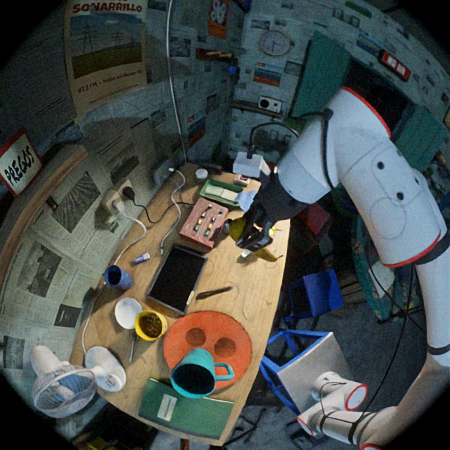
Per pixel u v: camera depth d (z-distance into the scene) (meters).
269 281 0.560
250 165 0.192
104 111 0.292
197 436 0.156
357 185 0.111
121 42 0.174
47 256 0.226
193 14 0.274
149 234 0.620
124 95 0.326
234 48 0.797
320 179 0.152
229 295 0.519
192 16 0.282
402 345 0.723
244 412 0.591
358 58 0.537
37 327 0.133
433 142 0.473
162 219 0.670
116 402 0.182
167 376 0.317
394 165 0.077
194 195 0.768
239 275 0.566
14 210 0.071
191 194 0.770
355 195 0.119
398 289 0.572
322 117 0.122
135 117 0.424
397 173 0.075
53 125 0.158
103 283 0.465
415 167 0.799
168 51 0.346
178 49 0.389
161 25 0.227
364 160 0.097
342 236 1.699
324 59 0.641
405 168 0.071
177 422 0.186
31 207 0.089
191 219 0.624
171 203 0.726
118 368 0.278
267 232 0.231
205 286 0.529
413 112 0.547
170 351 0.369
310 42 0.631
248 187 0.839
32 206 0.090
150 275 0.523
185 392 0.200
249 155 0.196
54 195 0.232
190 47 0.436
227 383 0.319
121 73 0.260
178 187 0.727
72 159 0.141
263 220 0.237
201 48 0.485
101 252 0.465
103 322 0.377
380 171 0.086
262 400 0.673
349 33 0.372
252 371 0.359
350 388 0.197
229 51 0.763
